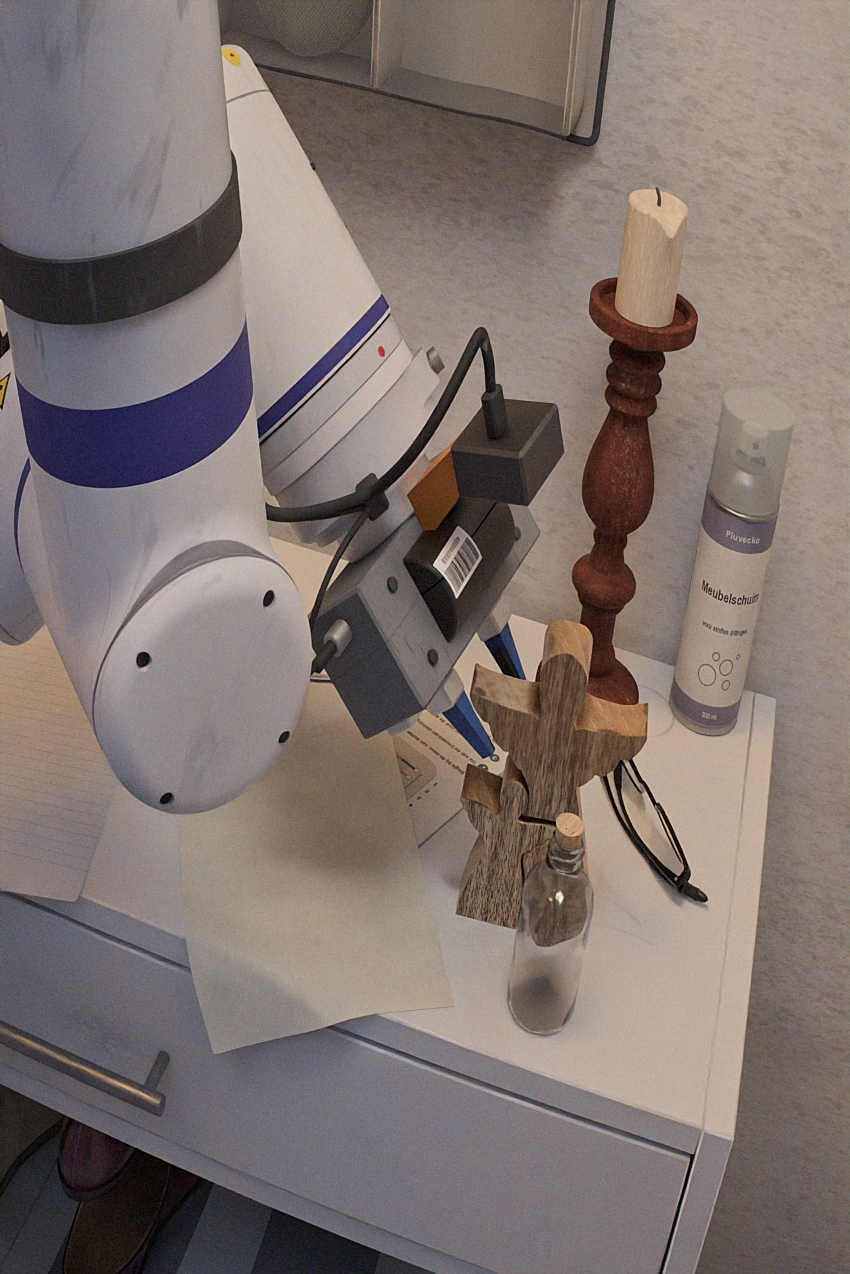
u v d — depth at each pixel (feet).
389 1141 2.628
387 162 3.211
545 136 3.079
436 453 3.451
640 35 2.931
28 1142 3.779
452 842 2.866
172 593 1.824
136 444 1.737
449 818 2.908
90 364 1.682
